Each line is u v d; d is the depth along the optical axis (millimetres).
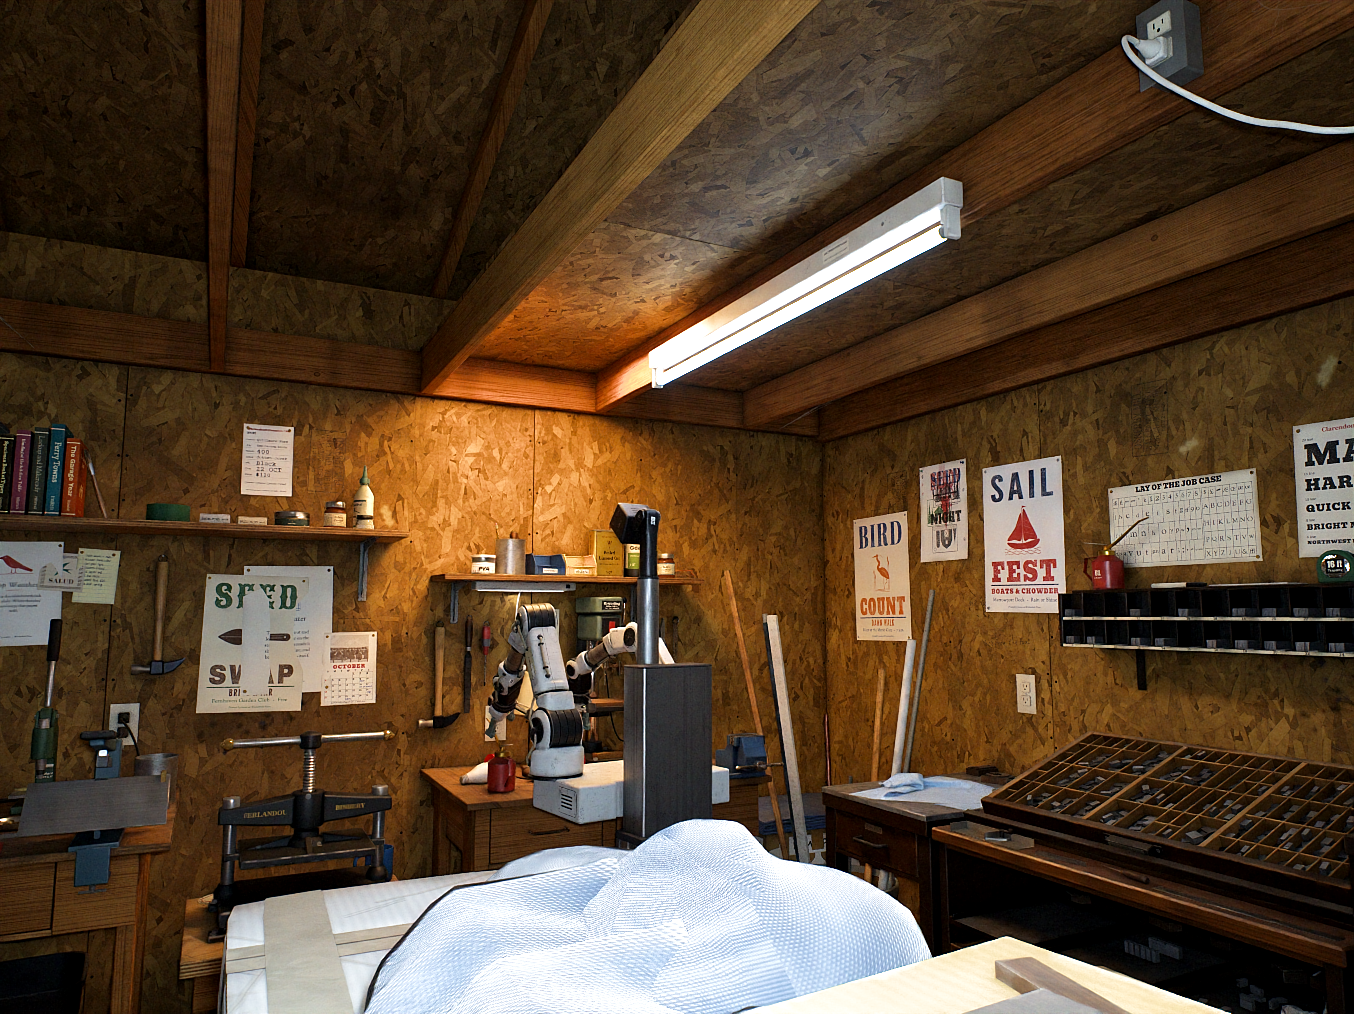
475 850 2369
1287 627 2019
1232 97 1516
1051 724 2633
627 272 2293
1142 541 2404
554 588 3021
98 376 2588
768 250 2154
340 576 2826
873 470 3411
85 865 1868
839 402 3558
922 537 3149
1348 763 1945
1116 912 2155
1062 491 2641
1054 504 2662
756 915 414
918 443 3198
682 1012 375
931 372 3103
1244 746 2141
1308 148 1682
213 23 1109
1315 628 1963
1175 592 2164
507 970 367
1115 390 2501
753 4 1139
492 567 2894
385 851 2680
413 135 2520
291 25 2183
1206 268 1892
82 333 2549
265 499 2752
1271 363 2131
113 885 1947
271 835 2667
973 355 2932
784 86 1485
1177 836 1814
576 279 2341
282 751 2703
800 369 3169
